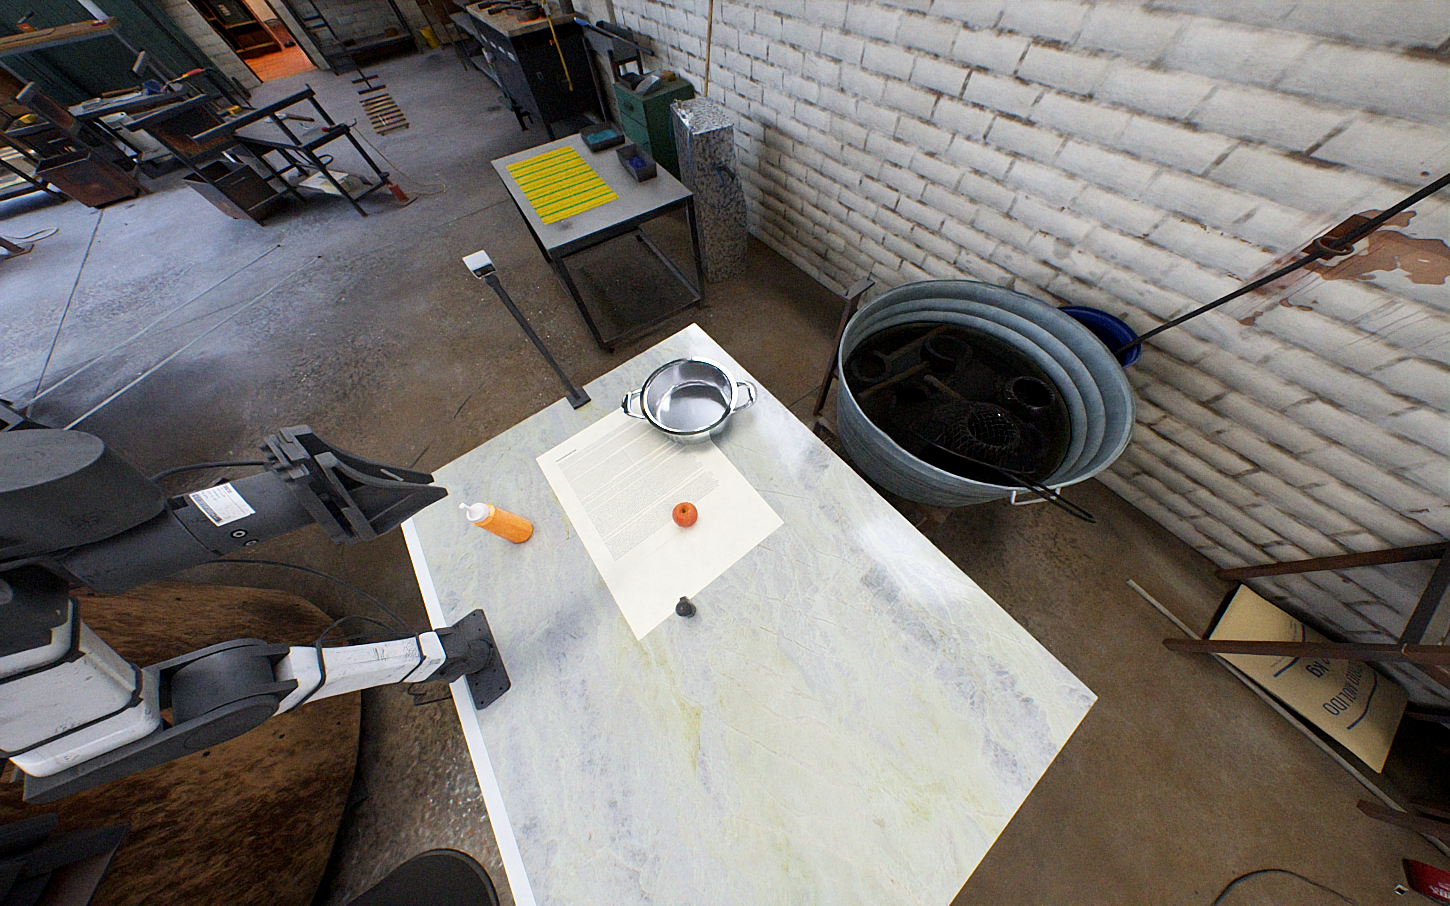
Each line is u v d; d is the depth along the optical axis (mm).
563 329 2331
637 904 539
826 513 814
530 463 923
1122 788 1144
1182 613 1366
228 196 2983
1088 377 994
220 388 2248
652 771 612
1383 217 770
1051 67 1077
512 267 2693
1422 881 989
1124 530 1525
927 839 554
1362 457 1011
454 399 2094
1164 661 1297
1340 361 953
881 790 584
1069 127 1114
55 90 4374
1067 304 1369
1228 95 875
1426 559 986
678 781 604
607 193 1751
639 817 585
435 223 3064
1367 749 1096
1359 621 1194
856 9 1394
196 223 3306
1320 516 1135
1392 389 916
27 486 186
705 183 1923
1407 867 1031
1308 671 1160
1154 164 1024
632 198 1717
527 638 724
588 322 1929
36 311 2769
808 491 842
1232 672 1264
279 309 2606
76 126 3327
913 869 540
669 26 2241
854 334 1131
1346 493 1067
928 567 746
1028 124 1187
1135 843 1084
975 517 1588
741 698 655
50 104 3230
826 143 1807
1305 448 1084
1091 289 1286
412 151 3803
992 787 579
